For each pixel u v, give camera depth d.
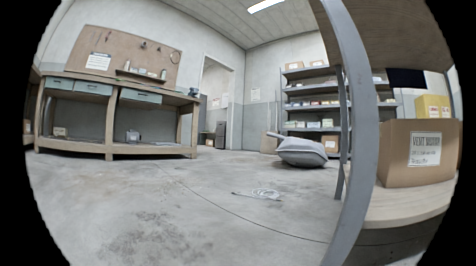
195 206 0.590
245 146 3.662
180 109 2.261
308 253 0.270
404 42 0.219
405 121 0.190
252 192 0.835
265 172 1.367
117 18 1.100
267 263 0.254
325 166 1.544
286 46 3.077
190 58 2.463
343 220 0.147
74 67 0.702
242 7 2.177
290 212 0.560
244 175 1.240
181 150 1.742
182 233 0.364
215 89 4.654
